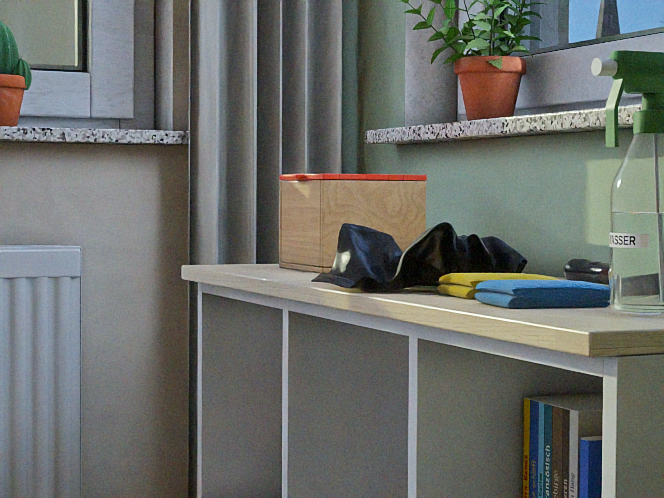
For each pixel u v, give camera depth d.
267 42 2.191
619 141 1.605
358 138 2.270
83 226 2.168
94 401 2.186
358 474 1.669
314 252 1.757
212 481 1.936
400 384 1.688
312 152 2.251
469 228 1.932
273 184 2.186
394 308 1.308
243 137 2.166
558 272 1.726
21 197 2.126
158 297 2.223
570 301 1.223
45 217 2.143
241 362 1.948
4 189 2.115
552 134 1.736
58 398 2.064
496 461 1.360
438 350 1.329
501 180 1.851
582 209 1.676
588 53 1.780
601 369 1.041
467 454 1.346
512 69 1.845
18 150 2.122
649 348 1.034
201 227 2.155
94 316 2.181
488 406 1.354
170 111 2.231
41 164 2.137
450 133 1.870
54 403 2.066
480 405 1.350
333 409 1.652
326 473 1.652
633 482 1.032
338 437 1.656
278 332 1.969
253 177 2.158
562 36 2.228
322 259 1.735
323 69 2.232
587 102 1.806
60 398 2.064
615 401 1.024
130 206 2.198
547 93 1.870
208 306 1.924
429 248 1.414
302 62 2.189
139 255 2.207
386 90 2.171
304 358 1.634
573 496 1.283
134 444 2.215
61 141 2.097
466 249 1.395
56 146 2.146
